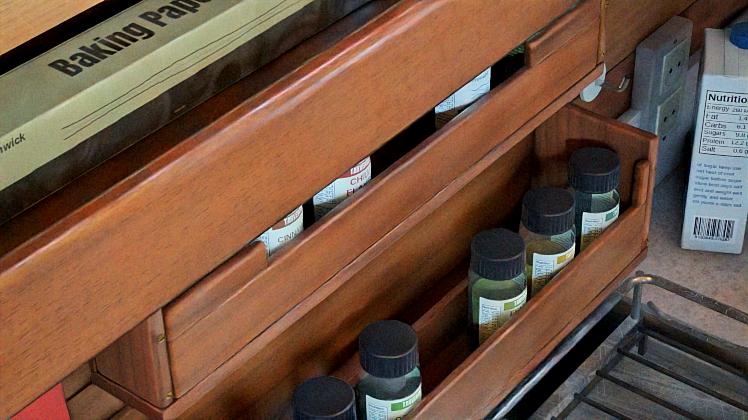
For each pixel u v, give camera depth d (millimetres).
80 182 749
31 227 719
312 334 1128
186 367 909
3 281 615
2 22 559
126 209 658
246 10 805
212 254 718
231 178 708
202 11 793
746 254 1470
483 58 861
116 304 673
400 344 1043
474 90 1098
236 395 1074
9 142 704
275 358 1098
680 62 1462
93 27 781
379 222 1031
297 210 965
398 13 787
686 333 1396
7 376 632
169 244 689
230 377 1059
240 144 705
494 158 1133
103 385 937
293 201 757
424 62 810
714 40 1408
